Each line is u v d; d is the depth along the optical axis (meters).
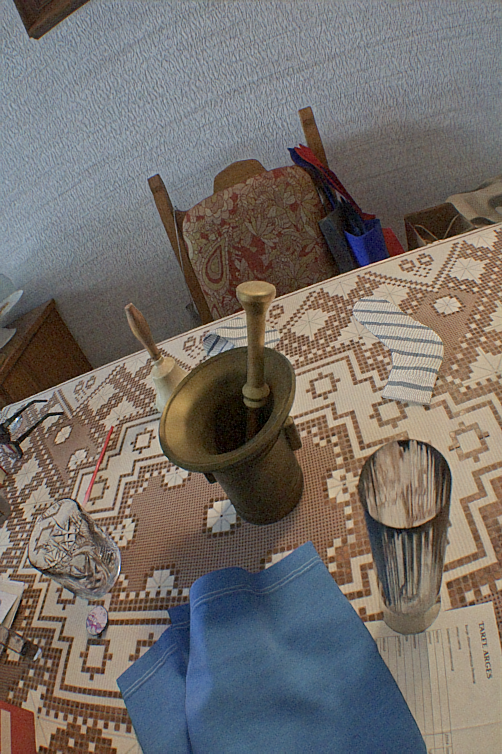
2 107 0.858
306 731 0.214
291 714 0.224
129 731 0.254
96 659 0.316
